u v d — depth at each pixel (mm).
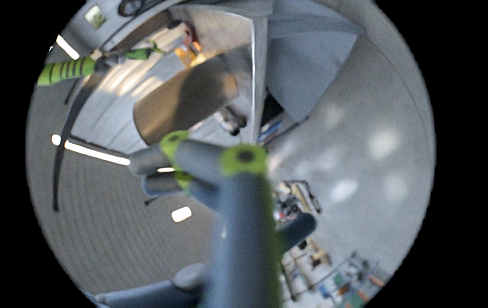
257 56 171
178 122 303
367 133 588
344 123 812
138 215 2797
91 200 1521
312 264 2836
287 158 2721
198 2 319
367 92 435
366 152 658
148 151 52
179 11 247
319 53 517
